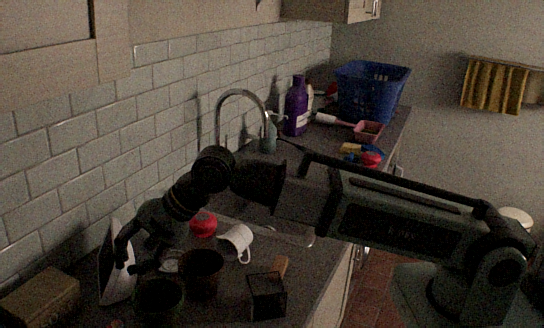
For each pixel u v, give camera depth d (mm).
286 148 1845
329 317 1551
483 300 612
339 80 2165
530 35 2219
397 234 613
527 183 2528
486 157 2584
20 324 741
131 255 944
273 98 2026
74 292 844
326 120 2140
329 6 1800
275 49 1918
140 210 637
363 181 632
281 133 2019
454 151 2659
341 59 2745
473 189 2695
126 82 1063
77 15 519
